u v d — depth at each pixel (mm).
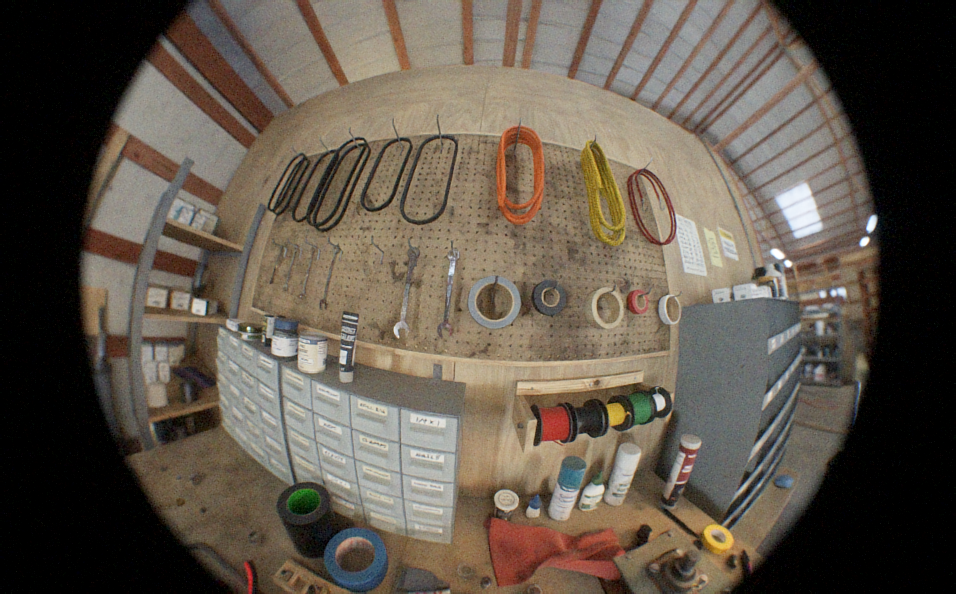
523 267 442
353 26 532
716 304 296
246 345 264
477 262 443
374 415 295
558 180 504
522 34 899
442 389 348
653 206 498
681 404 333
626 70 1134
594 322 363
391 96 672
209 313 304
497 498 272
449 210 474
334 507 165
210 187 470
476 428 379
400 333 405
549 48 1034
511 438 372
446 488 239
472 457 359
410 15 607
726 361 230
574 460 295
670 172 590
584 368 412
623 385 397
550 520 225
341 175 512
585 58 1098
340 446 230
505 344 403
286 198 501
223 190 595
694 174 613
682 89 1113
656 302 424
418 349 398
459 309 455
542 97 665
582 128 613
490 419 385
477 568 113
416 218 469
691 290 459
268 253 448
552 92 686
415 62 1043
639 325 413
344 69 852
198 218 271
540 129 595
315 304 414
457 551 151
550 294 428
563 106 652
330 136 610
